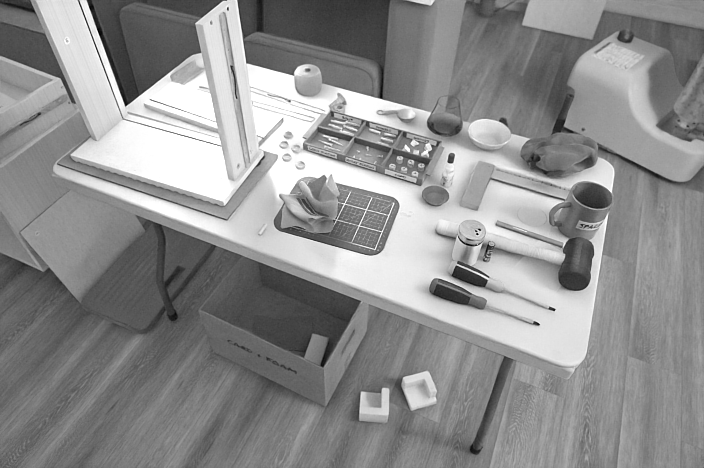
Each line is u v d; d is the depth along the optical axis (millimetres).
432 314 933
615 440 1519
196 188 1111
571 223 1030
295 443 1501
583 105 2364
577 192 1053
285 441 1505
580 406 1587
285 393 1603
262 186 1151
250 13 1973
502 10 3367
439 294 945
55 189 1654
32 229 1613
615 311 1821
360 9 1788
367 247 1033
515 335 906
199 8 2035
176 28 1942
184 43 1959
